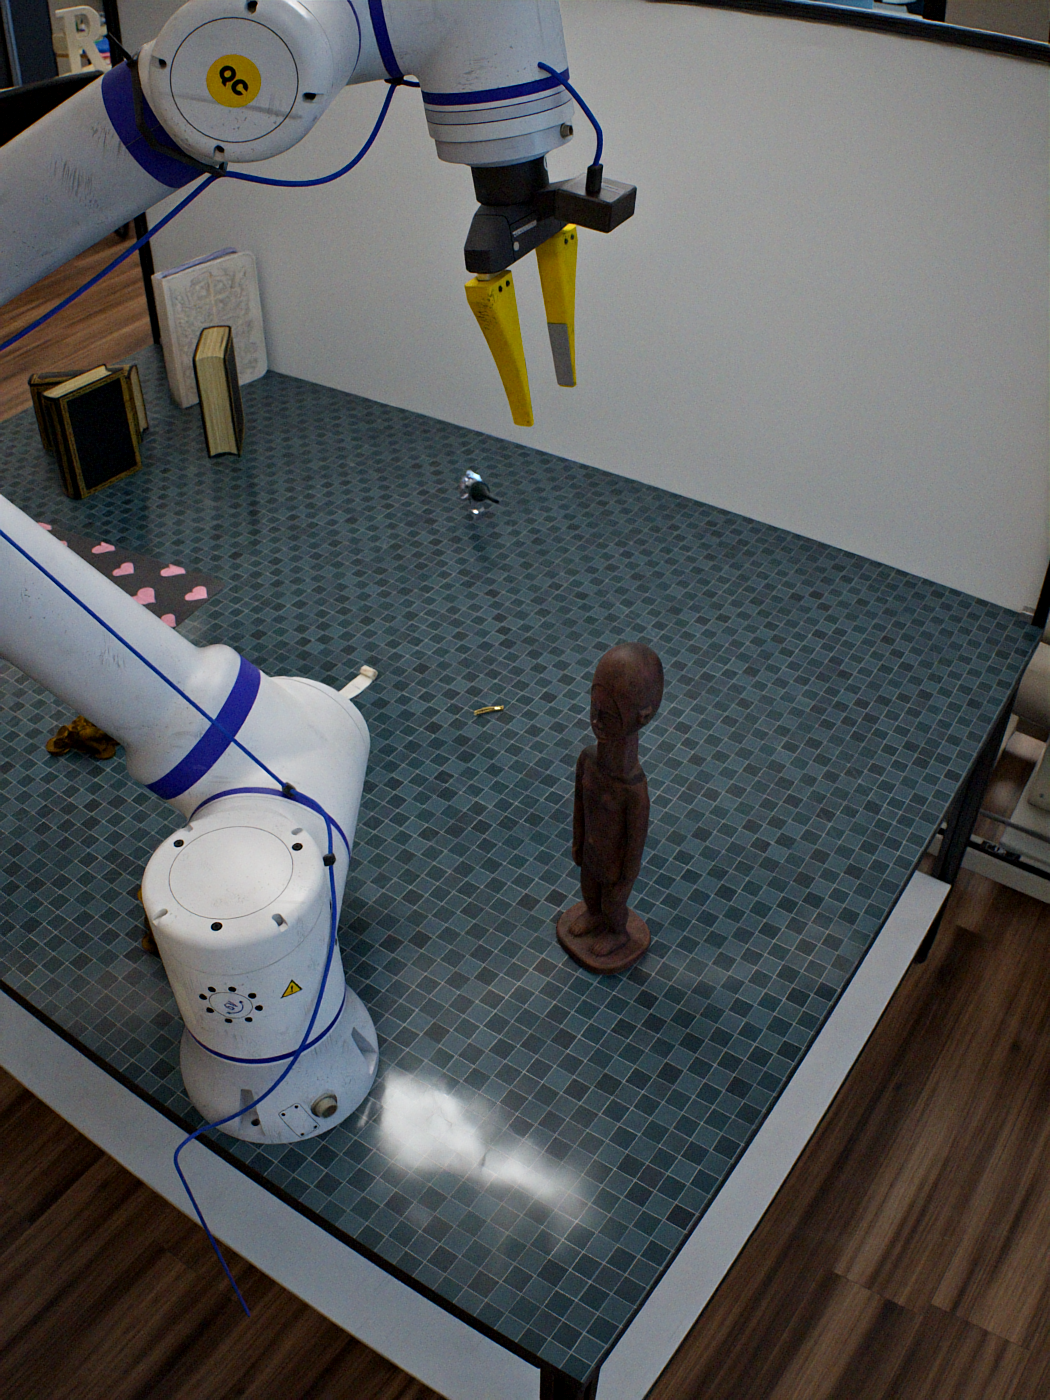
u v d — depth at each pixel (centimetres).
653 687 107.0
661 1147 113.7
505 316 82.9
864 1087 204.8
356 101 193.0
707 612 178.0
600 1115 116.6
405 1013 126.1
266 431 223.1
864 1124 199.2
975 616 177.0
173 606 181.3
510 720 160.7
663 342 187.8
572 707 162.5
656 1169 111.9
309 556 190.8
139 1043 123.1
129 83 62.9
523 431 214.9
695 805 148.4
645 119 166.7
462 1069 120.9
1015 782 261.0
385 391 228.7
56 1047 185.6
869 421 174.9
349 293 219.5
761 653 170.6
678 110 163.0
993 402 161.5
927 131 144.6
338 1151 113.8
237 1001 102.3
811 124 153.2
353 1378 167.8
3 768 155.0
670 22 155.3
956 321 157.9
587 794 118.6
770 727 158.9
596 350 196.0
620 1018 125.2
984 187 144.7
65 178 65.5
